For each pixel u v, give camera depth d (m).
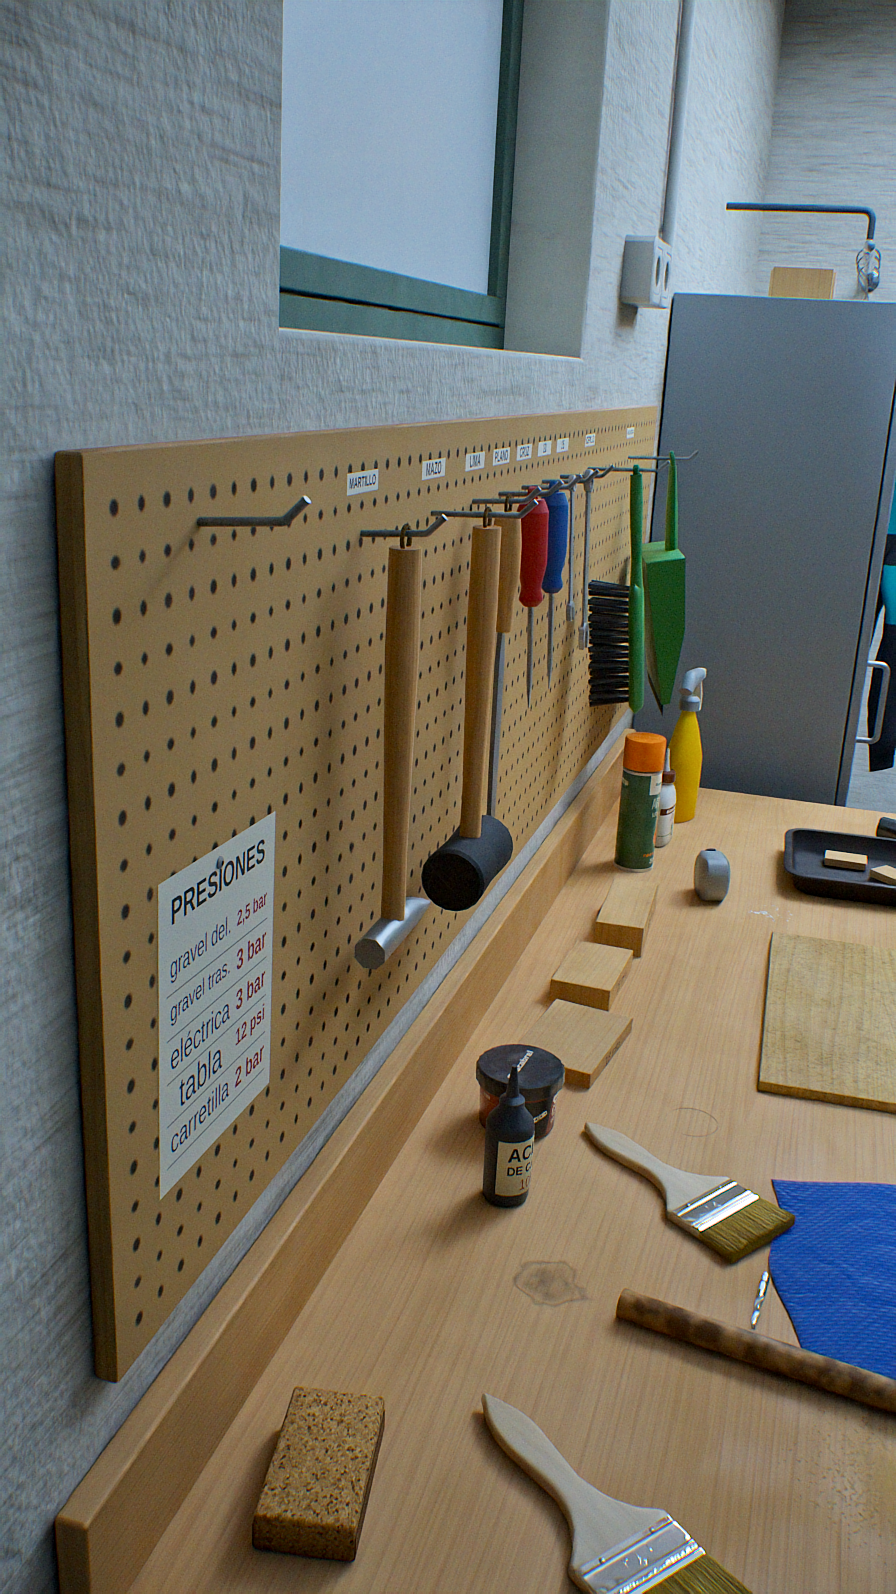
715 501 2.286
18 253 0.534
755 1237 1.096
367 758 0.991
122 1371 0.732
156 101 0.616
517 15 1.475
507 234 1.574
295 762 0.855
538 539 1.240
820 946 1.672
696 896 1.845
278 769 0.830
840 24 3.372
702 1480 0.864
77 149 0.563
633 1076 1.362
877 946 1.711
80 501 0.577
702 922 1.758
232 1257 0.912
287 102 0.986
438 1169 1.187
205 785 0.733
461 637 1.194
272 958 0.863
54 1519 0.713
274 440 0.756
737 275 3.155
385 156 1.189
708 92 2.302
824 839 2.030
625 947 1.642
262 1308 0.913
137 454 0.615
